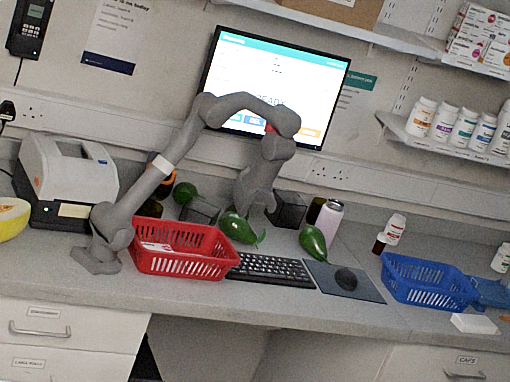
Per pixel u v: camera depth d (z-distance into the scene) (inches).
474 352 101.90
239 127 99.64
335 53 106.75
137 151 104.12
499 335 101.39
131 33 97.48
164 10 97.61
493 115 109.83
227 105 82.50
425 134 106.64
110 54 97.77
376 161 115.72
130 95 100.74
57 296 79.24
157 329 116.42
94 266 82.31
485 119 108.90
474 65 103.19
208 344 120.25
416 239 119.69
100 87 99.18
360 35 96.67
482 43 108.94
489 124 108.65
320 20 94.34
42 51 95.30
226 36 95.09
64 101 96.68
